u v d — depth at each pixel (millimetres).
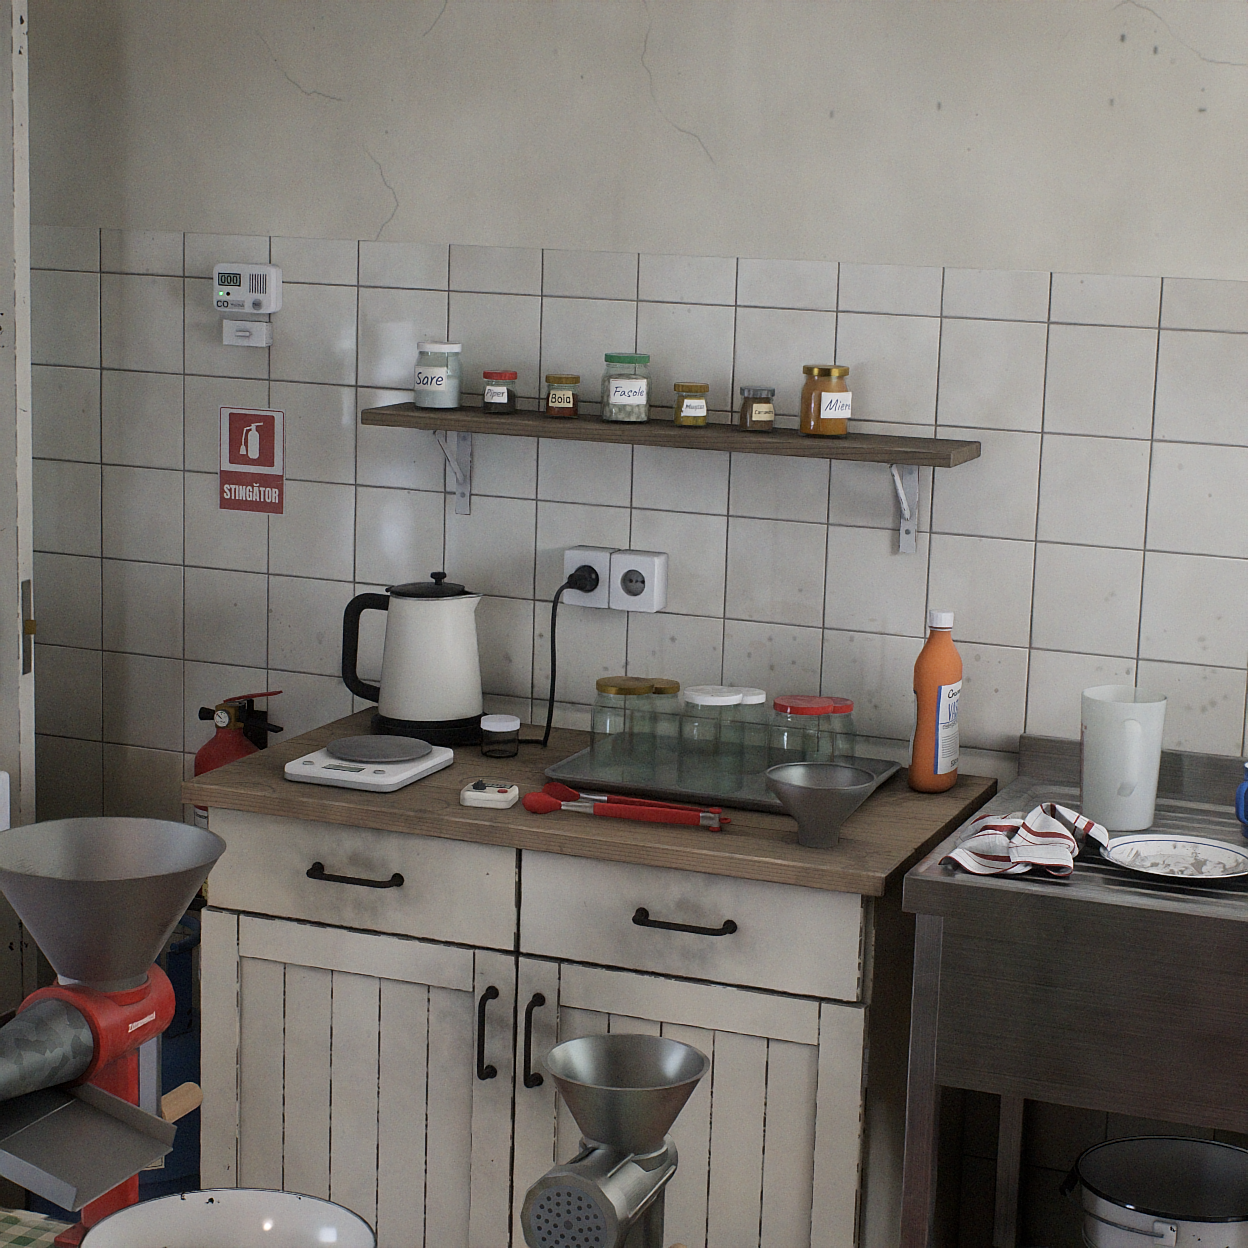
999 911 3226
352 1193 3687
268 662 4249
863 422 3824
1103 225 3653
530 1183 3572
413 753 3731
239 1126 3738
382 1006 3622
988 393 3749
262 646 4248
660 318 3913
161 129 4170
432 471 4089
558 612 4048
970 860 3310
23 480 3950
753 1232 3469
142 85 4170
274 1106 3712
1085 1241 3513
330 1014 3655
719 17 3808
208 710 4220
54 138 4244
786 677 3928
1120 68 3612
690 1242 3505
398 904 3580
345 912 3613
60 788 4434
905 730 3872
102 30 4181
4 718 4010
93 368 4286
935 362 3771
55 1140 2249
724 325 3878
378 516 4135
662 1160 2206
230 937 3687
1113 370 3679
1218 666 3691
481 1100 3580
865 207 3773
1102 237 3656
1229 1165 3612
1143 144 3616
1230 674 3685
